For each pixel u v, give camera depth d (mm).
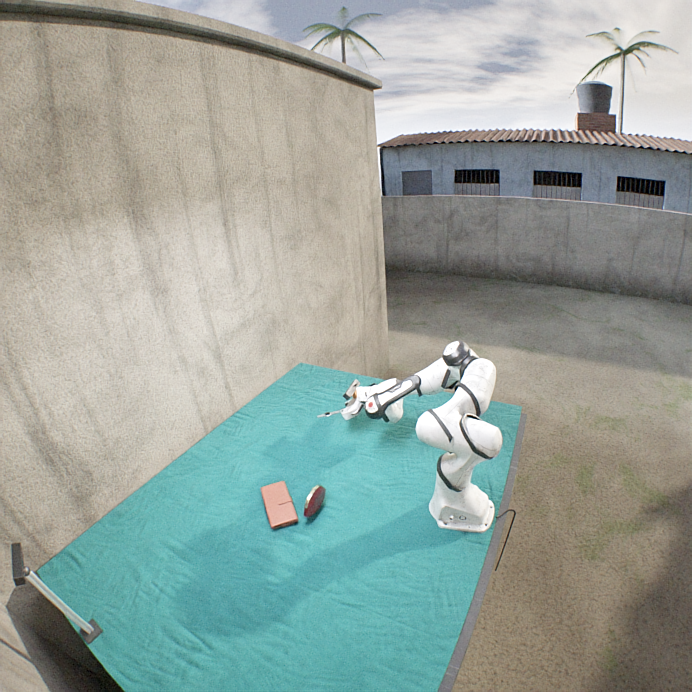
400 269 7197
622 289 5216
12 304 866
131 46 979
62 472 1064
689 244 4335
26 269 890
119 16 865
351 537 1082
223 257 1646
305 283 2252
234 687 649
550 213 5358
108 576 913
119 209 1146
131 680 625
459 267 6575
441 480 1056
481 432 940
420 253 6842
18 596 860
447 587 888
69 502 1086
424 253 6802
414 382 1343
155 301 1363
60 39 754
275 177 1846
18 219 833
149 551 1022
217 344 1702
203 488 1301
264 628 805
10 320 867
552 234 5484
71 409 1091
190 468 1406
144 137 1156
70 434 1091
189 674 667
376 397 1395
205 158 1432
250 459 1451
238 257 1730
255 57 1512
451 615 809
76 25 777
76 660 1031
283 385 1983
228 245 1659
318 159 2141
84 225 1040
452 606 833
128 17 893
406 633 778
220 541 1076
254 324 1911
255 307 1898
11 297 860
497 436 933
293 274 2134
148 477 1419
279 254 1994
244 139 1599
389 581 927
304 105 1918
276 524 1114
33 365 953
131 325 1281
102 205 1083
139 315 1307
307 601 882
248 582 938
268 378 2079
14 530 883
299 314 2249
